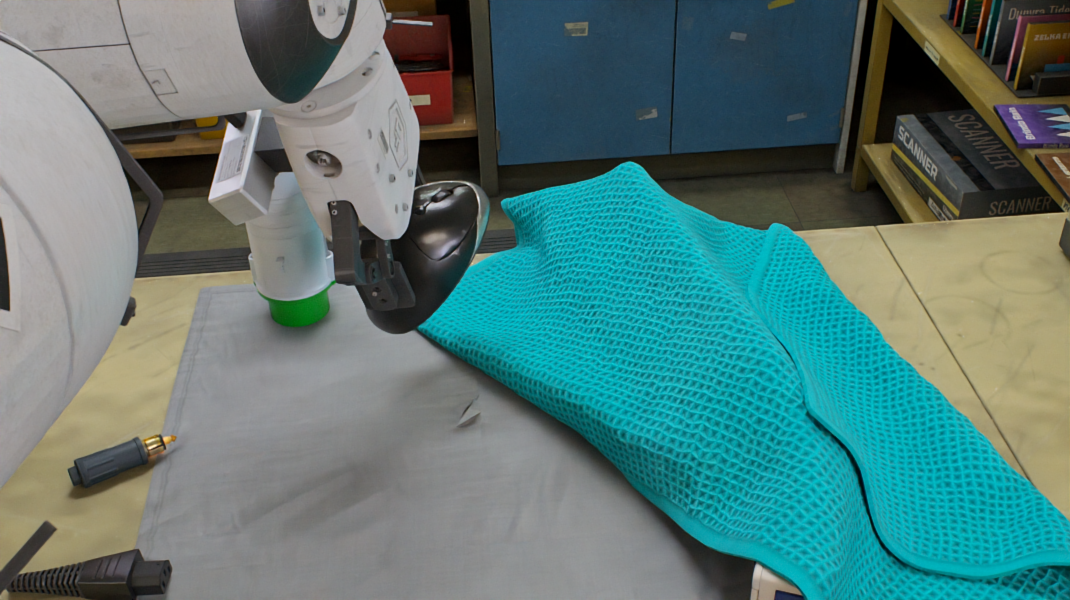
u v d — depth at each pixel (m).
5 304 0.233
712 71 2.680
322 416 0.794
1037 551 0.658
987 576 0.660
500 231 2.686
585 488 0.733
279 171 0.685
